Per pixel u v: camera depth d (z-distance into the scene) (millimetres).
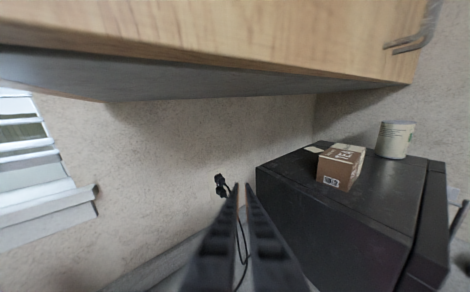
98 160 282
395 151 430
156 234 384
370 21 155
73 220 270
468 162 408
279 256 68
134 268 368
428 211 244
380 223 227
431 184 313
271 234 79
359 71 167
